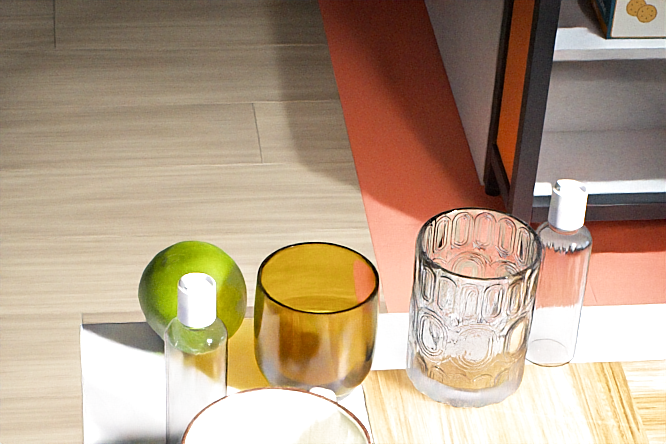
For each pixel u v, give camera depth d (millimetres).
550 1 2611
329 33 3386
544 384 1269
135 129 3129
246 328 1302
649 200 2861
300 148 3107
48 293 2794
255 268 2860
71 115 3152
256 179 3036
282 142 3118
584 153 2949
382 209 2989
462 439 1224
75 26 3367
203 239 2909
